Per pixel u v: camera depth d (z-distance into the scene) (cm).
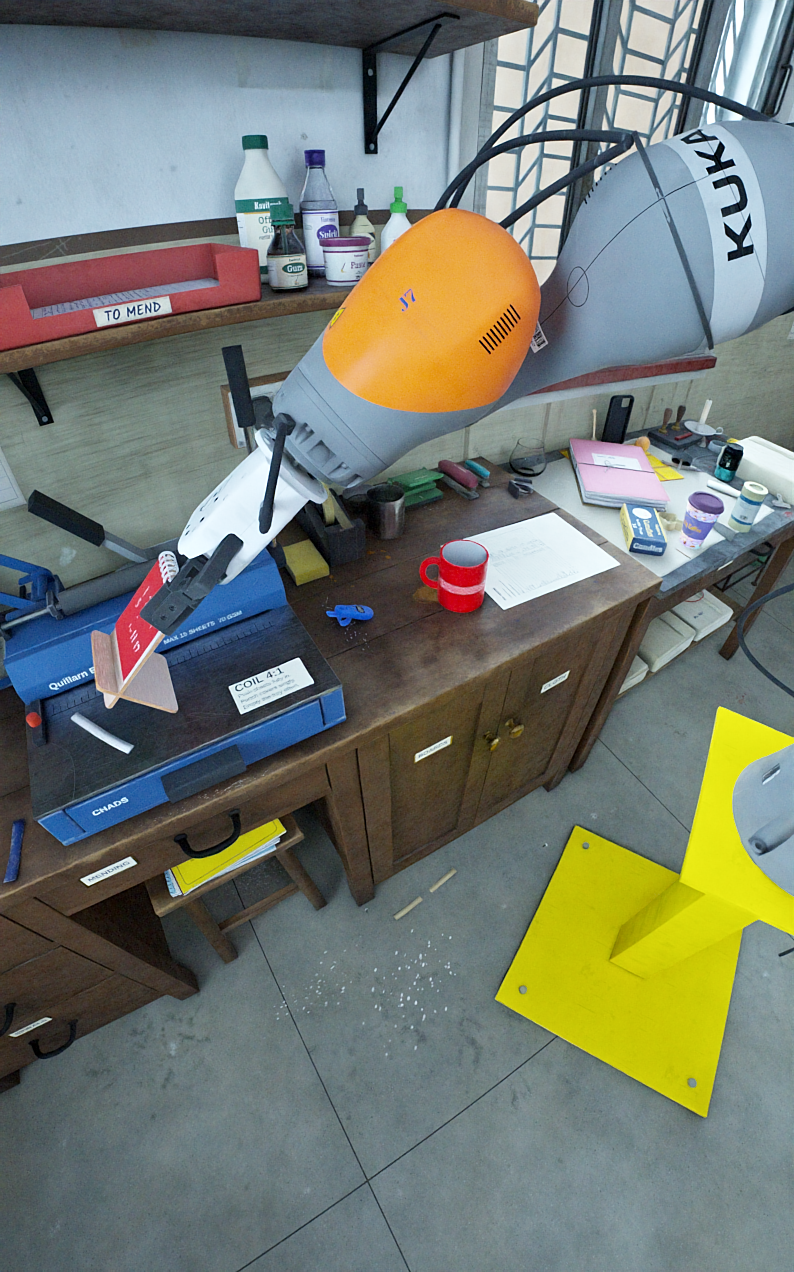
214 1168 85.1
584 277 31.0
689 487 131.4
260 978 112.7
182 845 65.9
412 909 126.1
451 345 29.5
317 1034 104.3
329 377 31.8
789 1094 92.0
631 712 171.5
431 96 71.7
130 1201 80.2
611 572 96.0
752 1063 96.9
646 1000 107.2
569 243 31.9
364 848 102.5
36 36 46.7
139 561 77.4
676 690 178.3
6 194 54.3
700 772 153.7
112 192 60.2
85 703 61.5
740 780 67.8
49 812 50.6
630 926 111.6
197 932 119.7
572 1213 80.5
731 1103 91.8
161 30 51.8
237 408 63.7
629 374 136.1
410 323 29.1
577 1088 96.0
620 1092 95.0
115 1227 77.2
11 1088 91.7
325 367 31.8
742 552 112.7
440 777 101.6
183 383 82.5
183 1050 100.3
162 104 56.7
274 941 119.3
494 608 88.1
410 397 31.9
